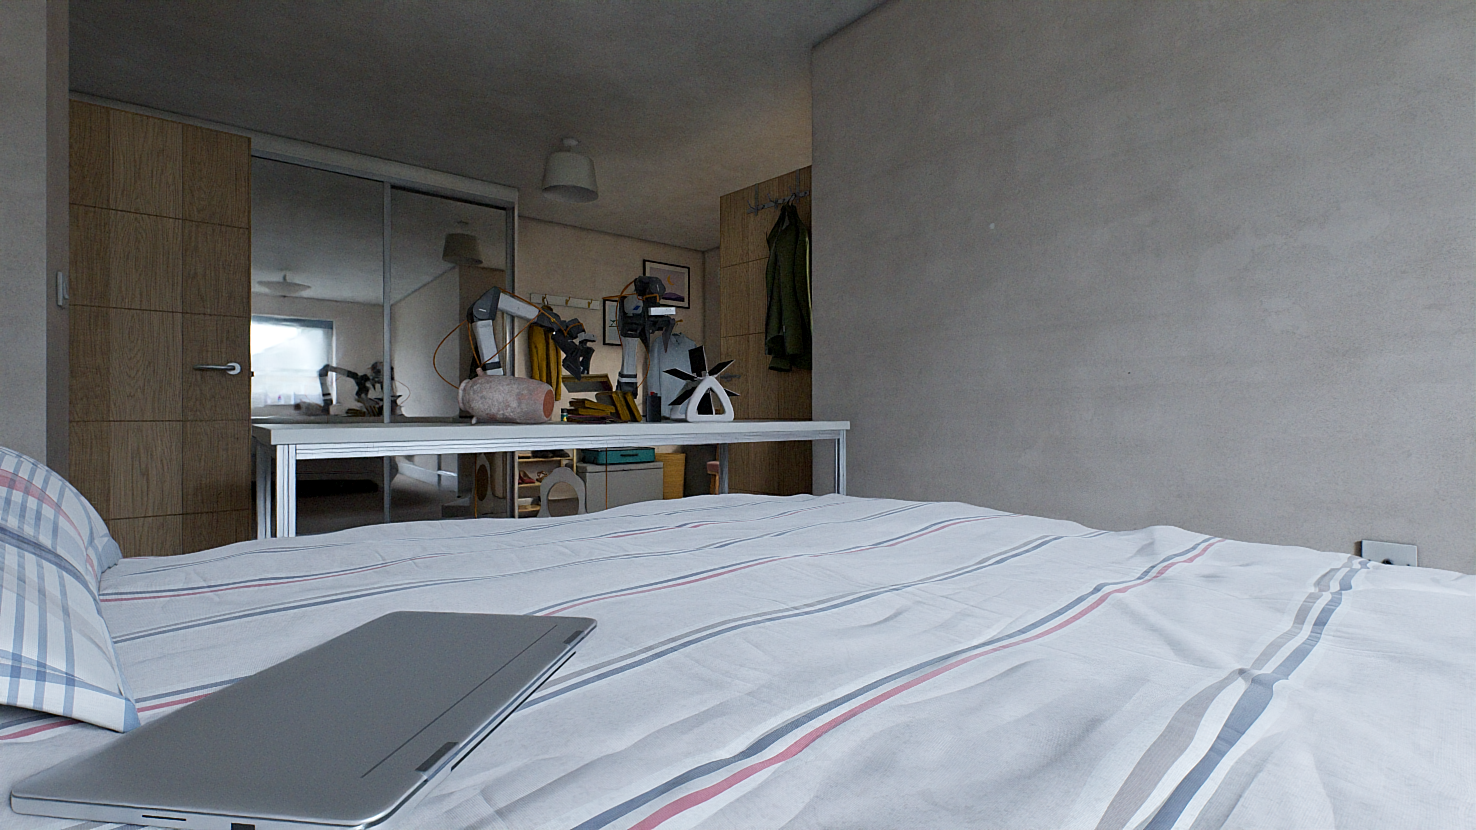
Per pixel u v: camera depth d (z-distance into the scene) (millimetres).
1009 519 1247
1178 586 776
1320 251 1501
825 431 2409
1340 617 657
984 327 2156
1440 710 443
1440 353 1354
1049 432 1988
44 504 649
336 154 3833
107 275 2495
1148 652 569
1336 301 1479
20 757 388
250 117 3431
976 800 332
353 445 1442
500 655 507
